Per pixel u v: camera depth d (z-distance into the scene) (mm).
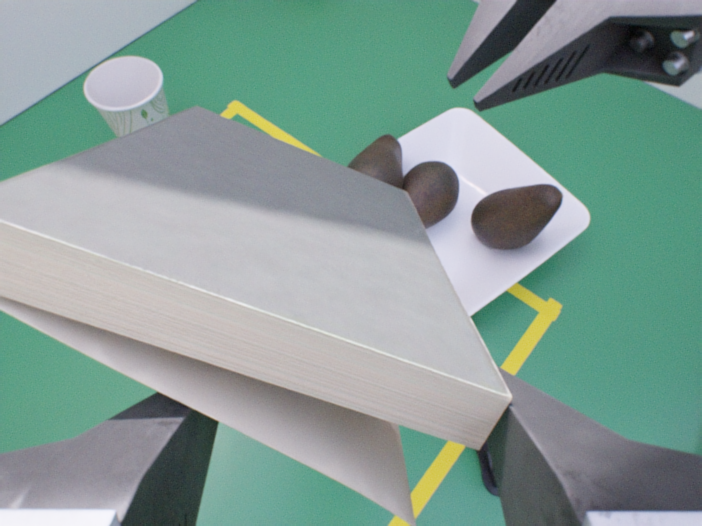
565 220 553
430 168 539
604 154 646
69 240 90
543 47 162
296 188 181
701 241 585
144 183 128
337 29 758
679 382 505
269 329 96
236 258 110
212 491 453
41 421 480
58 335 96
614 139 659
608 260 571
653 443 476
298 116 672
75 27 663
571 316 538
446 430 106
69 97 685
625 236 587
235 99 686
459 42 747
